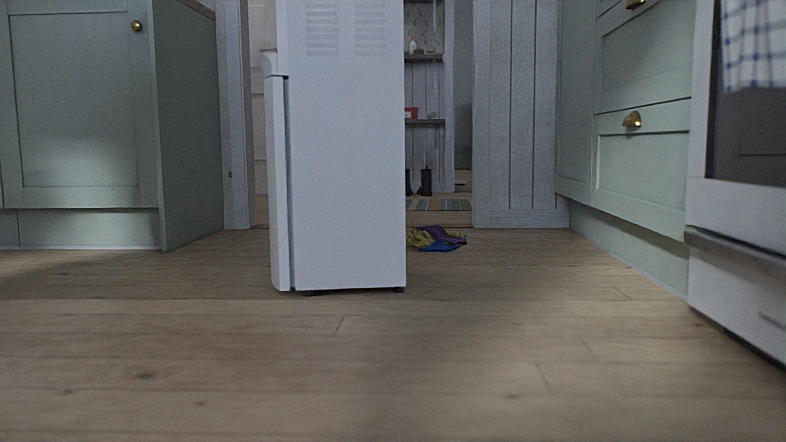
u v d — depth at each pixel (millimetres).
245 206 2656
